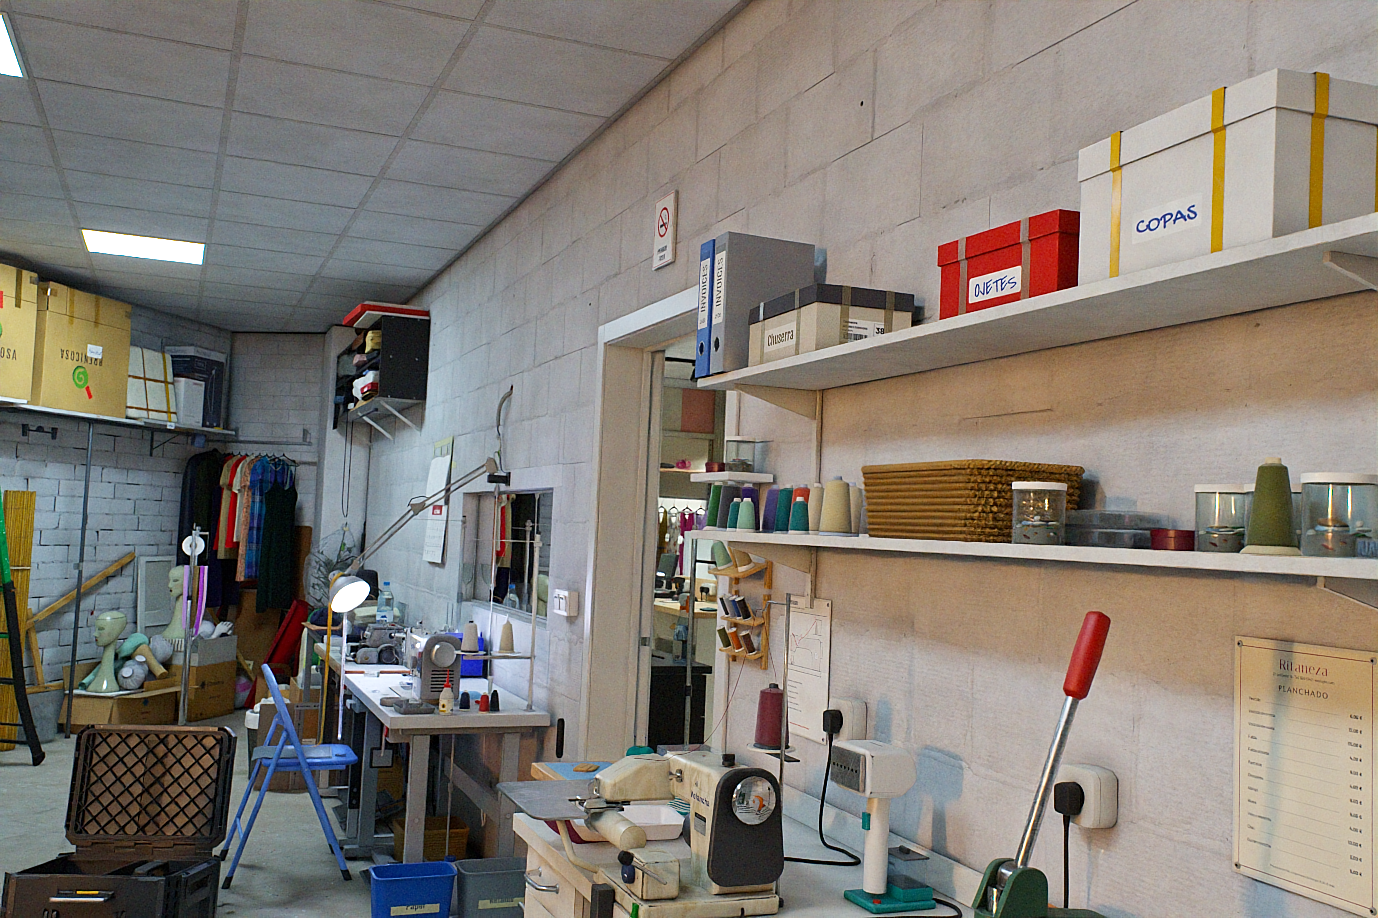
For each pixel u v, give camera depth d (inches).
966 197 92.85
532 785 94.12
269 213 234.08
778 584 117.35
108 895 158.26
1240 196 56.72
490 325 233.81
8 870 197.54
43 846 211.81
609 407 168.67
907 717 95.88
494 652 178.55
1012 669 84.48
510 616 209.71
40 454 313.65
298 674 343.02
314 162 199.02
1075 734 78.37
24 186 223.61
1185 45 73.50
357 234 247.97
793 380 105.00
